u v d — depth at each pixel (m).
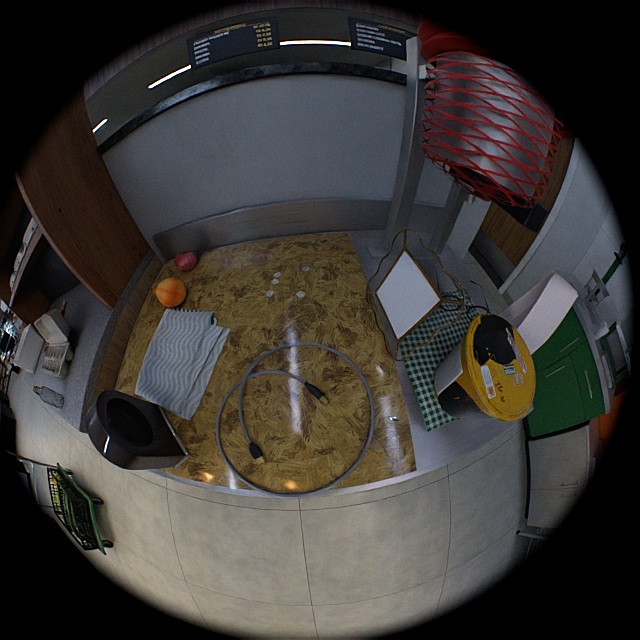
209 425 0.237
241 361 0.295
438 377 0.237
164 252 0.472
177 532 0.476
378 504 0.630
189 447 0.215
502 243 1.276
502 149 0.052
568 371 0.332
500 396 0.127
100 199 0.220
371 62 1.214
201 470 0.196
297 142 0.299
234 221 0.438
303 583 0.328
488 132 0.053
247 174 0.353
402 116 0.226
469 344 0.166
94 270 0.252
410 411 0.234
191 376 0.277
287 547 0.506
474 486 0.543
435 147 0.107
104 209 0.244
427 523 0.492
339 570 0.386
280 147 0.306
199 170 0.316
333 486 0.185
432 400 0.237
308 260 0.422
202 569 0.317
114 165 0.208
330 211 0.441
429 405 0.233
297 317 0.336
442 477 0.645
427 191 0.391
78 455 0.578
